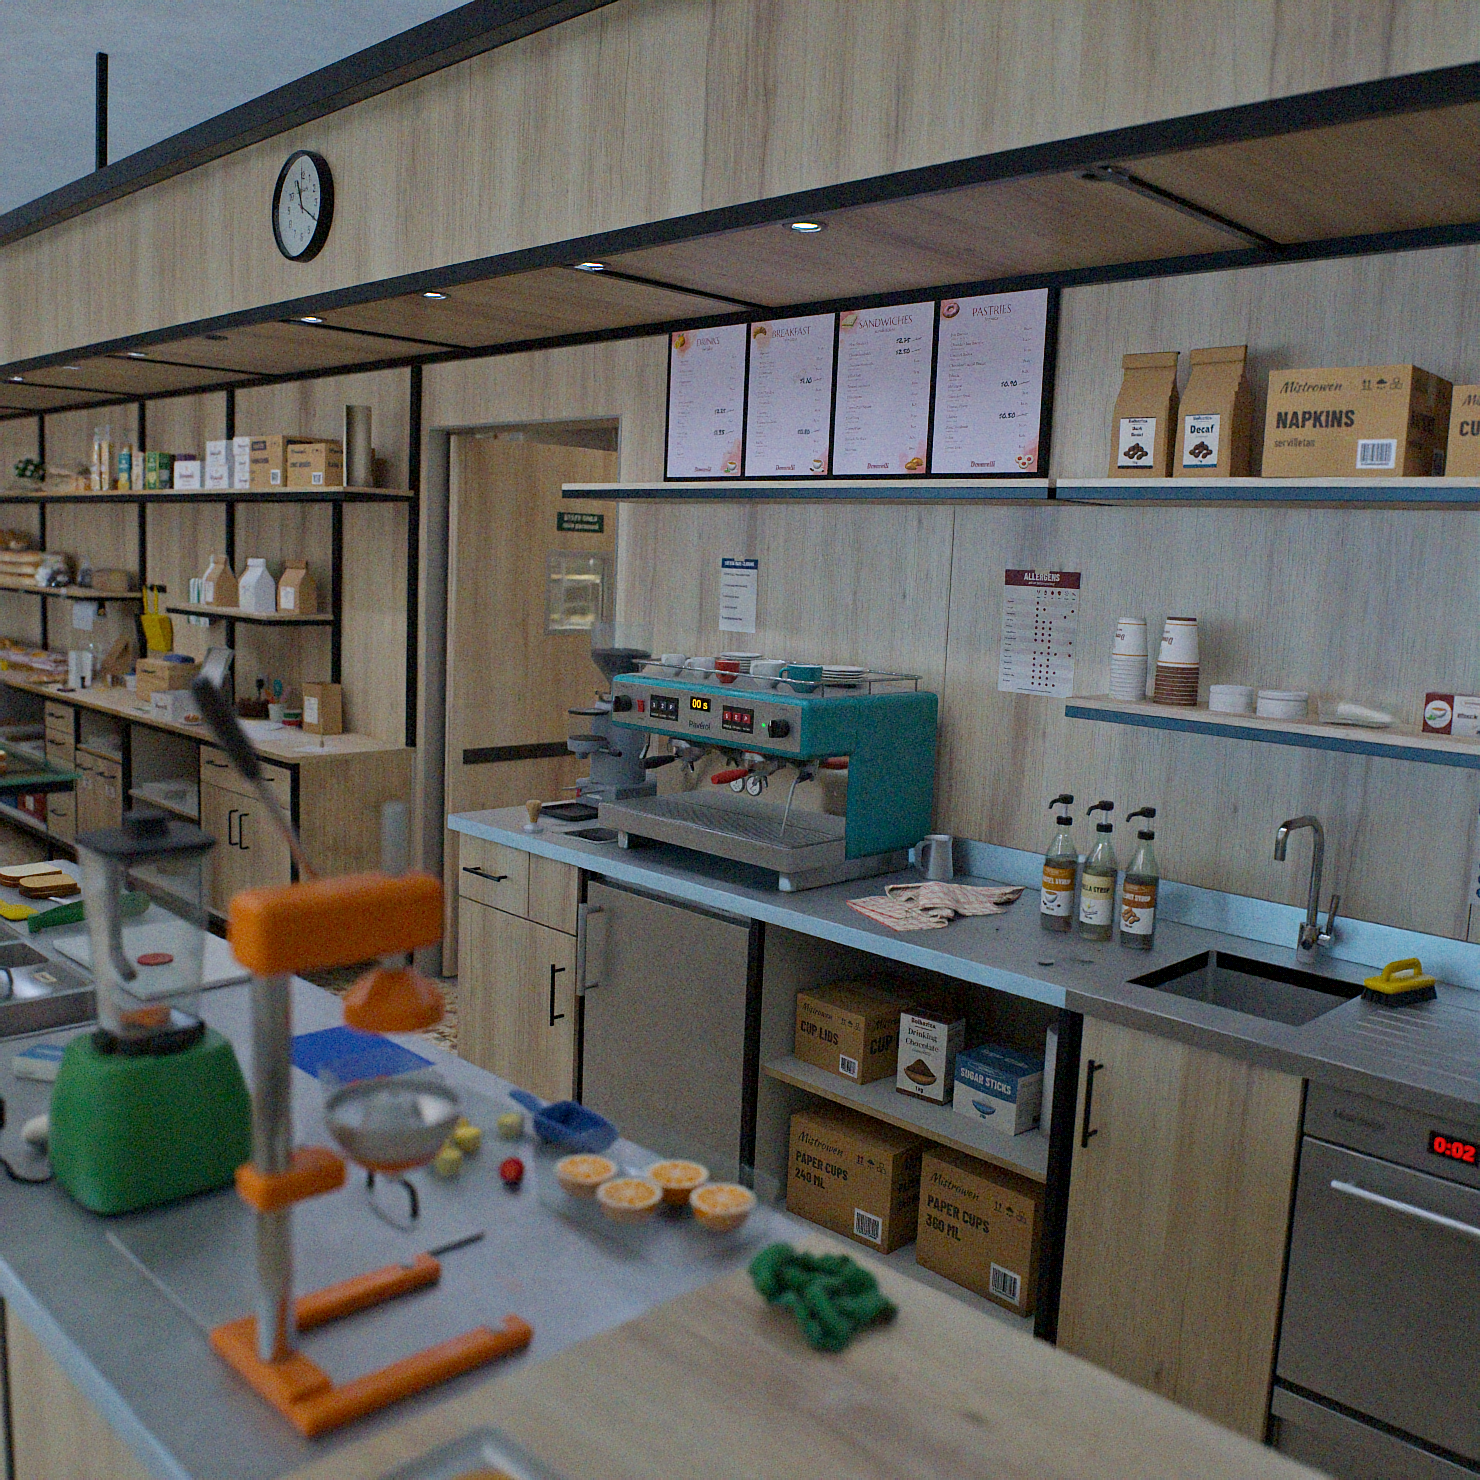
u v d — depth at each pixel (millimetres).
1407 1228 2191
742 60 2836
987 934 2948
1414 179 2321
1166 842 3136
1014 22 2380
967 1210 2956
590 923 3624
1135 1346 2554
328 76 3446
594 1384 1288
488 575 5302
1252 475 2941
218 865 5444
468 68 3503
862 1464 1187
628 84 3084
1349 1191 2195
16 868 3040
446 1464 1152
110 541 7312
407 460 5233
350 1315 1384
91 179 4550
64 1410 1392
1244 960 2851
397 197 3766
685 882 3314
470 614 5266
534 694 5525
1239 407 2792
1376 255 2729
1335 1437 2298
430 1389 1267
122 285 5104
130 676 6831
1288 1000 2789
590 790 4147
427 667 5227
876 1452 1204
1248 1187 2380
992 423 3365
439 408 5063
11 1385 1517
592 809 4136
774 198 2793
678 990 3398
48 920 2670
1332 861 2871
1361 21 1973
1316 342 2826
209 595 5946
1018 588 3368
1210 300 2981
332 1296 1381
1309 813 2900
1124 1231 2557
